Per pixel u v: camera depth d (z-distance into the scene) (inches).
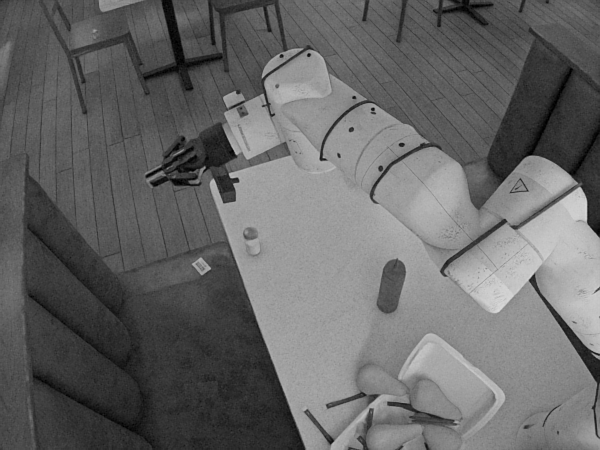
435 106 110.03
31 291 37.68
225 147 33.03
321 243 50.60
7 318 32.61
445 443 33.75
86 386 39.71
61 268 43.54
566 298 21.06
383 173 22.53
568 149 56.59
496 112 108.43
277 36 130.97
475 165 73.16
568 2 147.92
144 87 114.34
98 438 36.26
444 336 43.60
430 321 44.62
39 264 39.21
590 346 23.82
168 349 55.54
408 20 135.66
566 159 57.56
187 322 57.74
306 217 52.80
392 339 43.66
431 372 37.54
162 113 111.20
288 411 51.43
